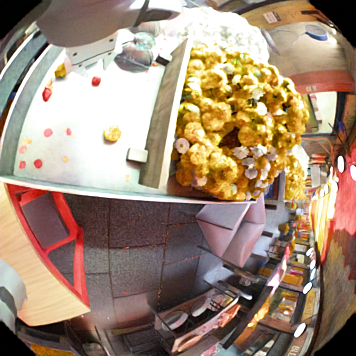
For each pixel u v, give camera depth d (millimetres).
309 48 598
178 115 372
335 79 471
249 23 519
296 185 1366
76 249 579
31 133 183
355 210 891
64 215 738
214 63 294
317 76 723
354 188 1021
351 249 660
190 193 474
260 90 264
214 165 311
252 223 1448
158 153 289
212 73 275
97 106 277
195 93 301
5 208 139
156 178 279
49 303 164
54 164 231
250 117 296
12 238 143
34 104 171
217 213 1148
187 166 354
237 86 341
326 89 732
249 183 445
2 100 80
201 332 923
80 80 234
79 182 271
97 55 105
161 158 275
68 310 199
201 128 297
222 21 297
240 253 1236
